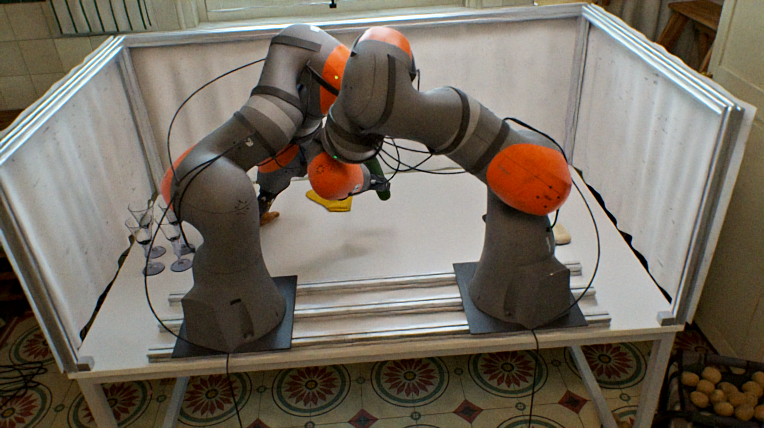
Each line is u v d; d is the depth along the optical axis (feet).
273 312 4.976
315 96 4.956
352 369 8.259
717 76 7.231
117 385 8.257
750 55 6.629
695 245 4.508
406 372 8.160
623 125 5.920
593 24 6.450
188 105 6.839
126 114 6.614
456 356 8.357
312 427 7.485
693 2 8.344
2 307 9.825
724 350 7.551
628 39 5.339
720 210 4.409
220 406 7.846
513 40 6.657
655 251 5.367
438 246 6.043
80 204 5.378
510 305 4.919
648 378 5.352
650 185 5.451
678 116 4.837
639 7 8.771
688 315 4.931
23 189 4.549
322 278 5.708
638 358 8.150
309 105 5.066
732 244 7.221
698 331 8.490
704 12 7.900
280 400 7.873
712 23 7.476
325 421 7.551
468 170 4.299
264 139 4.549
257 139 4.523
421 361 8.314
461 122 4.052
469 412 7.547
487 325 4.876
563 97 7.056
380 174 5.883
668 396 6.324
